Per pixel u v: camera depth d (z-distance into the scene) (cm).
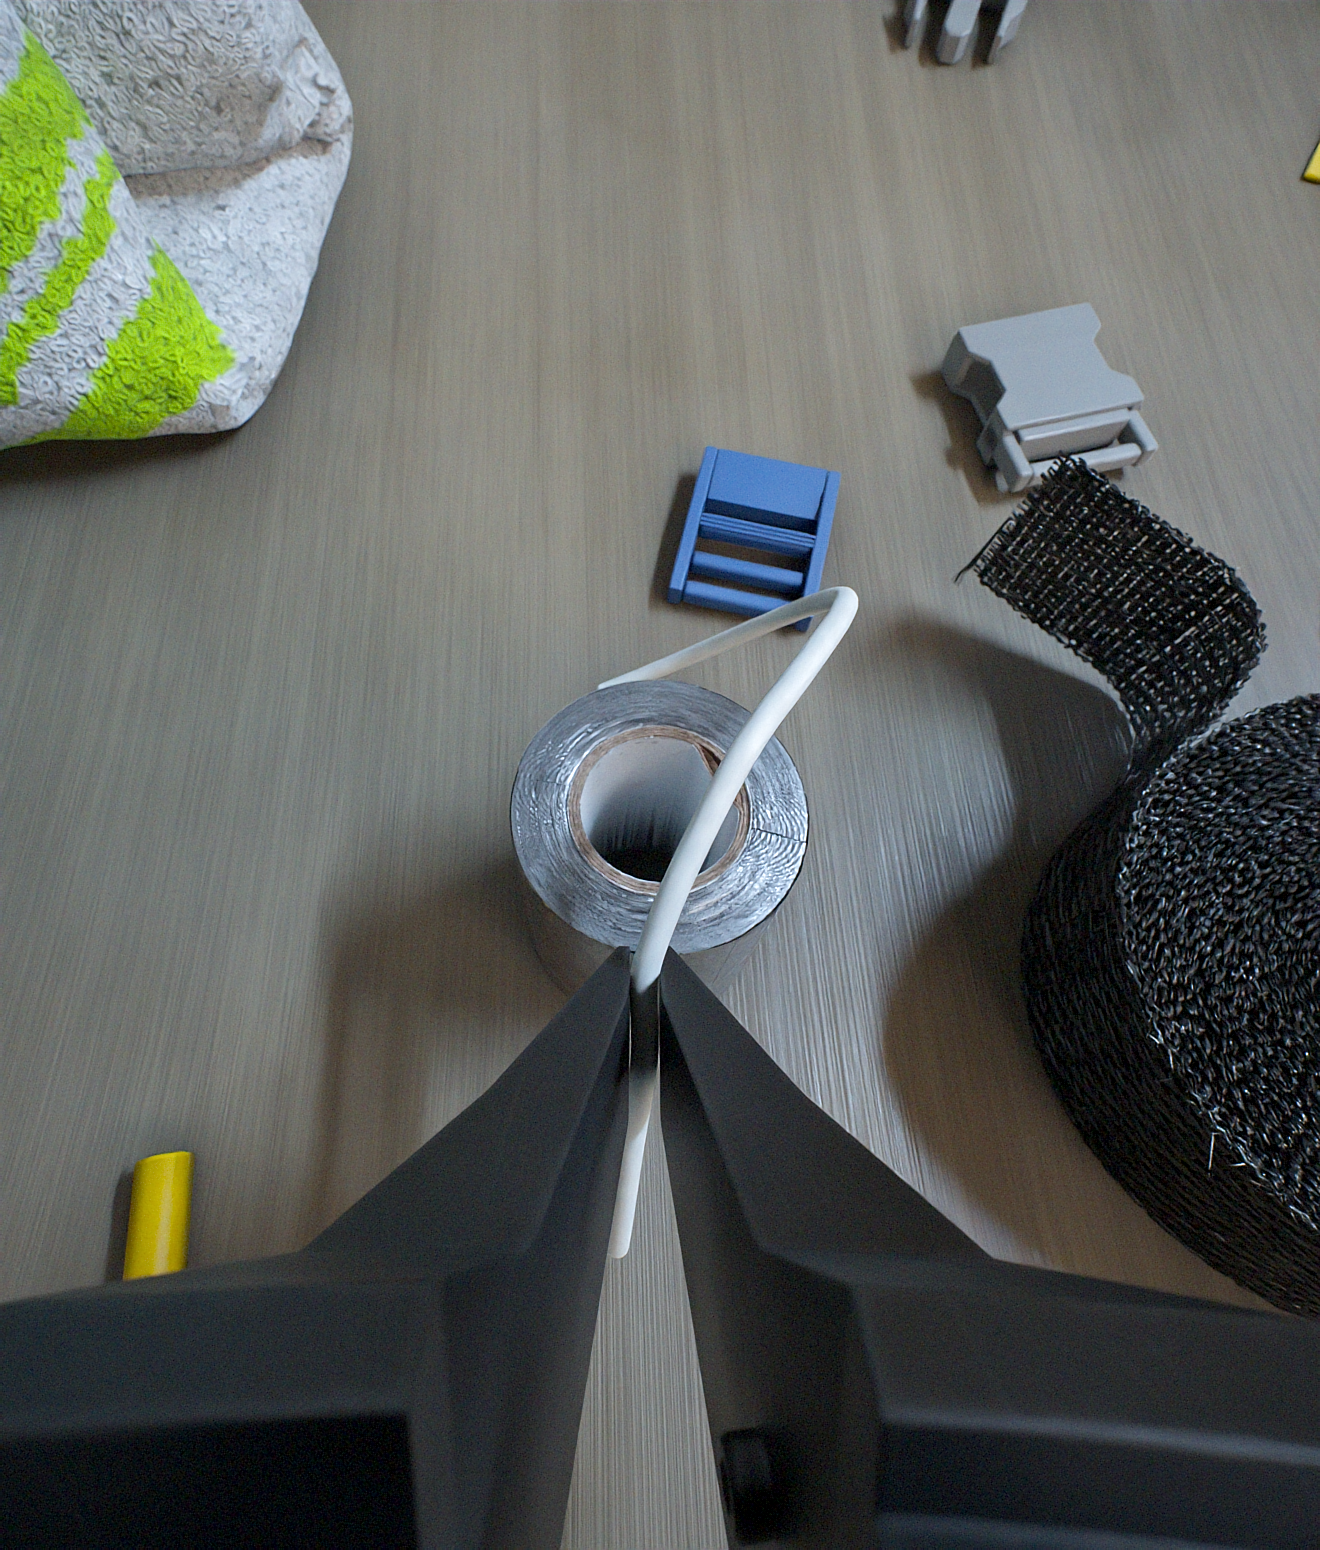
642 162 27.8
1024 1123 17.0
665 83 29.2
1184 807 15.6
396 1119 16.6
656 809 16.8
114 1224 15.8
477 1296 5.5
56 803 18.8
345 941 17.8
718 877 13.3
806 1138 8.1
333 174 25.0
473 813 19.1
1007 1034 17.7
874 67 29.9
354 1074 16.8
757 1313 6.9
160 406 20.8
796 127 28.7
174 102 20.4
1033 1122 17.1
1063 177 28.1
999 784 19.9
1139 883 15.0
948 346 25.3
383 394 23.7
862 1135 16.8
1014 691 20.9
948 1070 17.3
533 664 20.7
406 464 22.9
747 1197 7.3
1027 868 19.1
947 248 26.8
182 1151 15.7
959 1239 6.9
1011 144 28.6
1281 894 15.2
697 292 25.8
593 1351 15.3
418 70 28.8
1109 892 15.4
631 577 21.8
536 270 25.8
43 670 20.0
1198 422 24.4
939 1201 16.4
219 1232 15.8
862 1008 17.7
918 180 27.9
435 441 23.2
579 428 23.6
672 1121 10.5
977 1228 16.3
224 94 20.6
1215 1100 13.9
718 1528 14.5
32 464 22.2
